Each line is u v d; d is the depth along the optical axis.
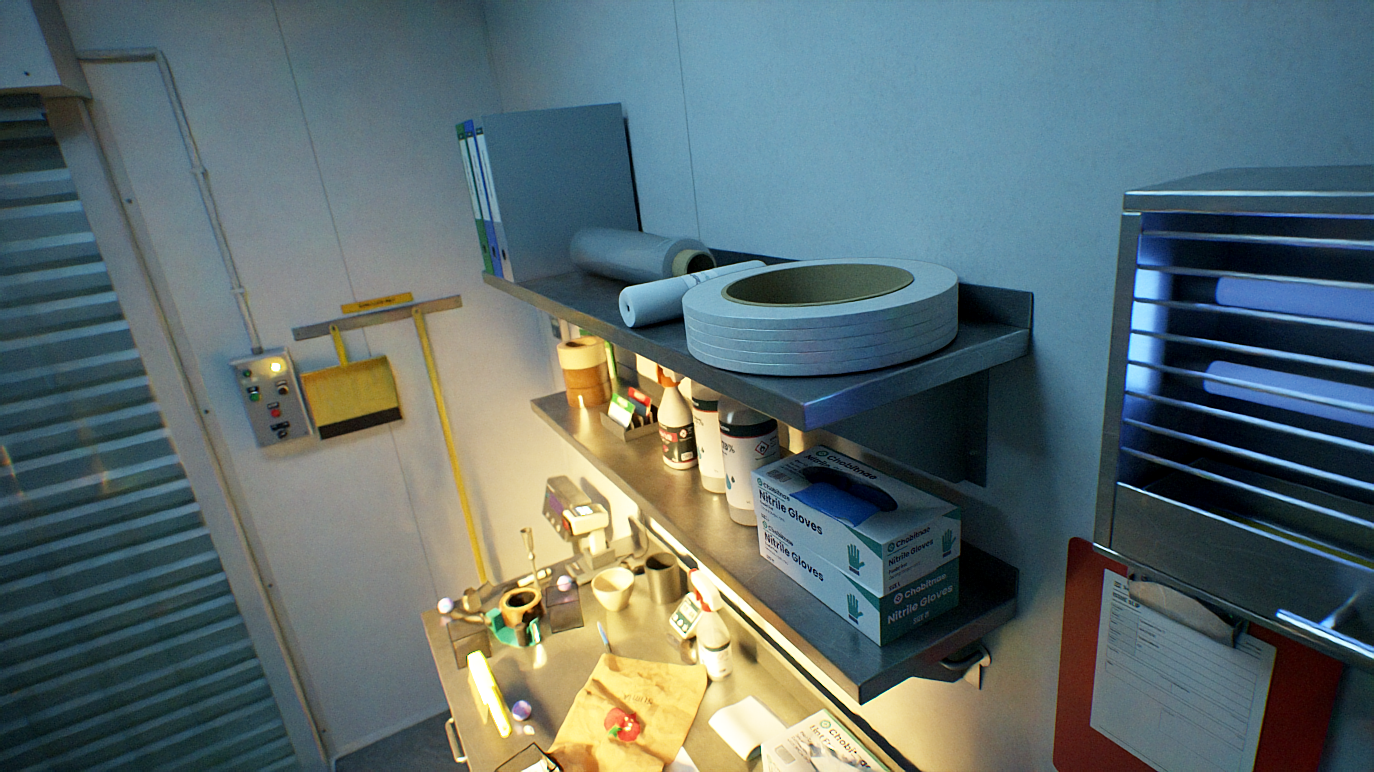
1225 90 0.540
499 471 2.511
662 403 1.283
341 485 2.268
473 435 2.435
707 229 1.277
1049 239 0.699
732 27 1.059
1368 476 0.519
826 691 1.331
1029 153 0.694
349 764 2.389
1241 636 0.622
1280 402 0.500
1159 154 0.592
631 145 1.460
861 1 0.829
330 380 2.153
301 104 1.972
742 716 1.327
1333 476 0.437
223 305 1.999
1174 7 0.555
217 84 1.874
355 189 2.086
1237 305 0.511
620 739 1.302
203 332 1.992
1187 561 0.523
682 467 1.287
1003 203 0.733
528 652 1.587
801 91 0.961
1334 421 0.529
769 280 0.885
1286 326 0.540
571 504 2.146
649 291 0.924
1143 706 0.726
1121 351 0.531
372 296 2.177
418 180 2.160
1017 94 0.689
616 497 2.180
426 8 2.060
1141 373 0.541
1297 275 0.526
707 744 1.289
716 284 0.856
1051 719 0.858
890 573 0.773
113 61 1.765
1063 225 0.682
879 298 0.695
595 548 1.841
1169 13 0.559
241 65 1.888
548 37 1.703
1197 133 0.564
